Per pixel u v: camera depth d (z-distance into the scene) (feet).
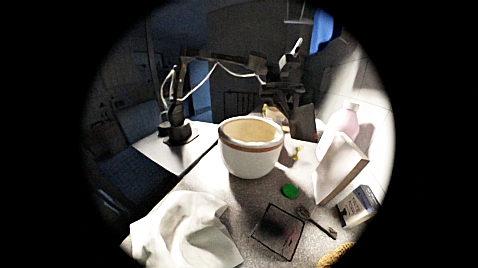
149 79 7.648
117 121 5.761
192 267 0.370
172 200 0.675
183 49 0.902
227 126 1.099
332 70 1.693
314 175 0.990
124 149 5.899
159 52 7.595
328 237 0.489
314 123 0.609
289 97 0.950
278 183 0.994
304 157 1.341
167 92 9.951
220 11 4.155
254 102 6.581
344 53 1.184
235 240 0.564
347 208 0.547
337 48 1.386
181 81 1.258
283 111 0.926
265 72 1.080
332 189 0.603
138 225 0.534
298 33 2.738
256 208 0.778
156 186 3.499
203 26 6.049
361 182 0.739
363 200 0.430
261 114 3.038
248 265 0.422
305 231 0.571
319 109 2.395
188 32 6.694
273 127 1.053
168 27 5.208
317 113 2.509
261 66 0.998
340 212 0.603
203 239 0.471
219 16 4.367
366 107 0.816
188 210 0.704
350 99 1.143
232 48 5.347
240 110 7.454
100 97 4.380
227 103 7.568
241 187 0.965
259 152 0.697
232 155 0.776
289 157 1.350
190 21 5.064
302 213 0.700
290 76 5.037
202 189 0.930
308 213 0.691
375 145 0.652
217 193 0.902
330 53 1.726
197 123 2.285
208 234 0.470
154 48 6.801
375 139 0.661
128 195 3.130
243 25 4.350
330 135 1.041
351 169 0.470
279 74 0.882
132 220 2.358
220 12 4.195
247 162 0.755
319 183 0.828
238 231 0.620
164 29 5.332
